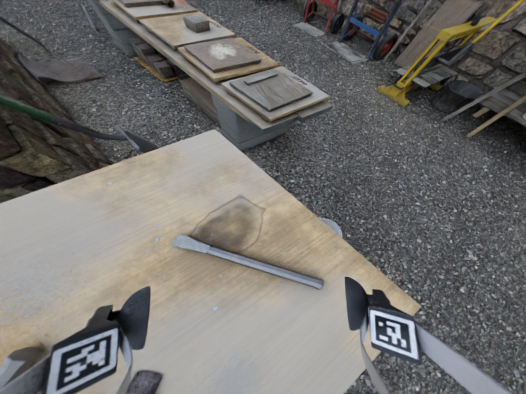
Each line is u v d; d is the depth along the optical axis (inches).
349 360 9.81
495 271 43.35
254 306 10.40
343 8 84.42
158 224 11.77
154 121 51.43
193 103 56.18
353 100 65.97
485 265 43.81
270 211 13.04
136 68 60.10
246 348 9.54
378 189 49.92
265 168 48.67
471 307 39.23
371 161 54.12
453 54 63.20
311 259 11.90
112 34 58.04
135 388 8.20
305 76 68.92
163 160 13.86
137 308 3.71
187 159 14.14
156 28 38.97
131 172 13.13
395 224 45.86
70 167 27.74
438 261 42.78
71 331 9.05
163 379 8.68
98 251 10.71
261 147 51.67
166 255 11.03
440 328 36.73
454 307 38.85
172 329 9.53
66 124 27.26
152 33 40.84
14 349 8.55
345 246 12.55
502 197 53.85
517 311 39.96
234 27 78.79
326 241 12.55
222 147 15.02
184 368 8.93
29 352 8.11
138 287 10.16
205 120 53.86
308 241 12.40
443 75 65.65
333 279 11.52
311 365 9.54
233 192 13.36
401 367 33.18
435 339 2.77
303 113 35.01
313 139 55.23
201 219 12.22
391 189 50.23
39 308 9.29
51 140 29.28
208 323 9.82
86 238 10.94
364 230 44.20
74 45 61.21
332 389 9.22
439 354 2.71
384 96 69.13
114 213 11.75
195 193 12.99
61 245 10.63
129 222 11.62
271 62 38.34
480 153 61.39
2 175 23.11
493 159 60.74
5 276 9.70
